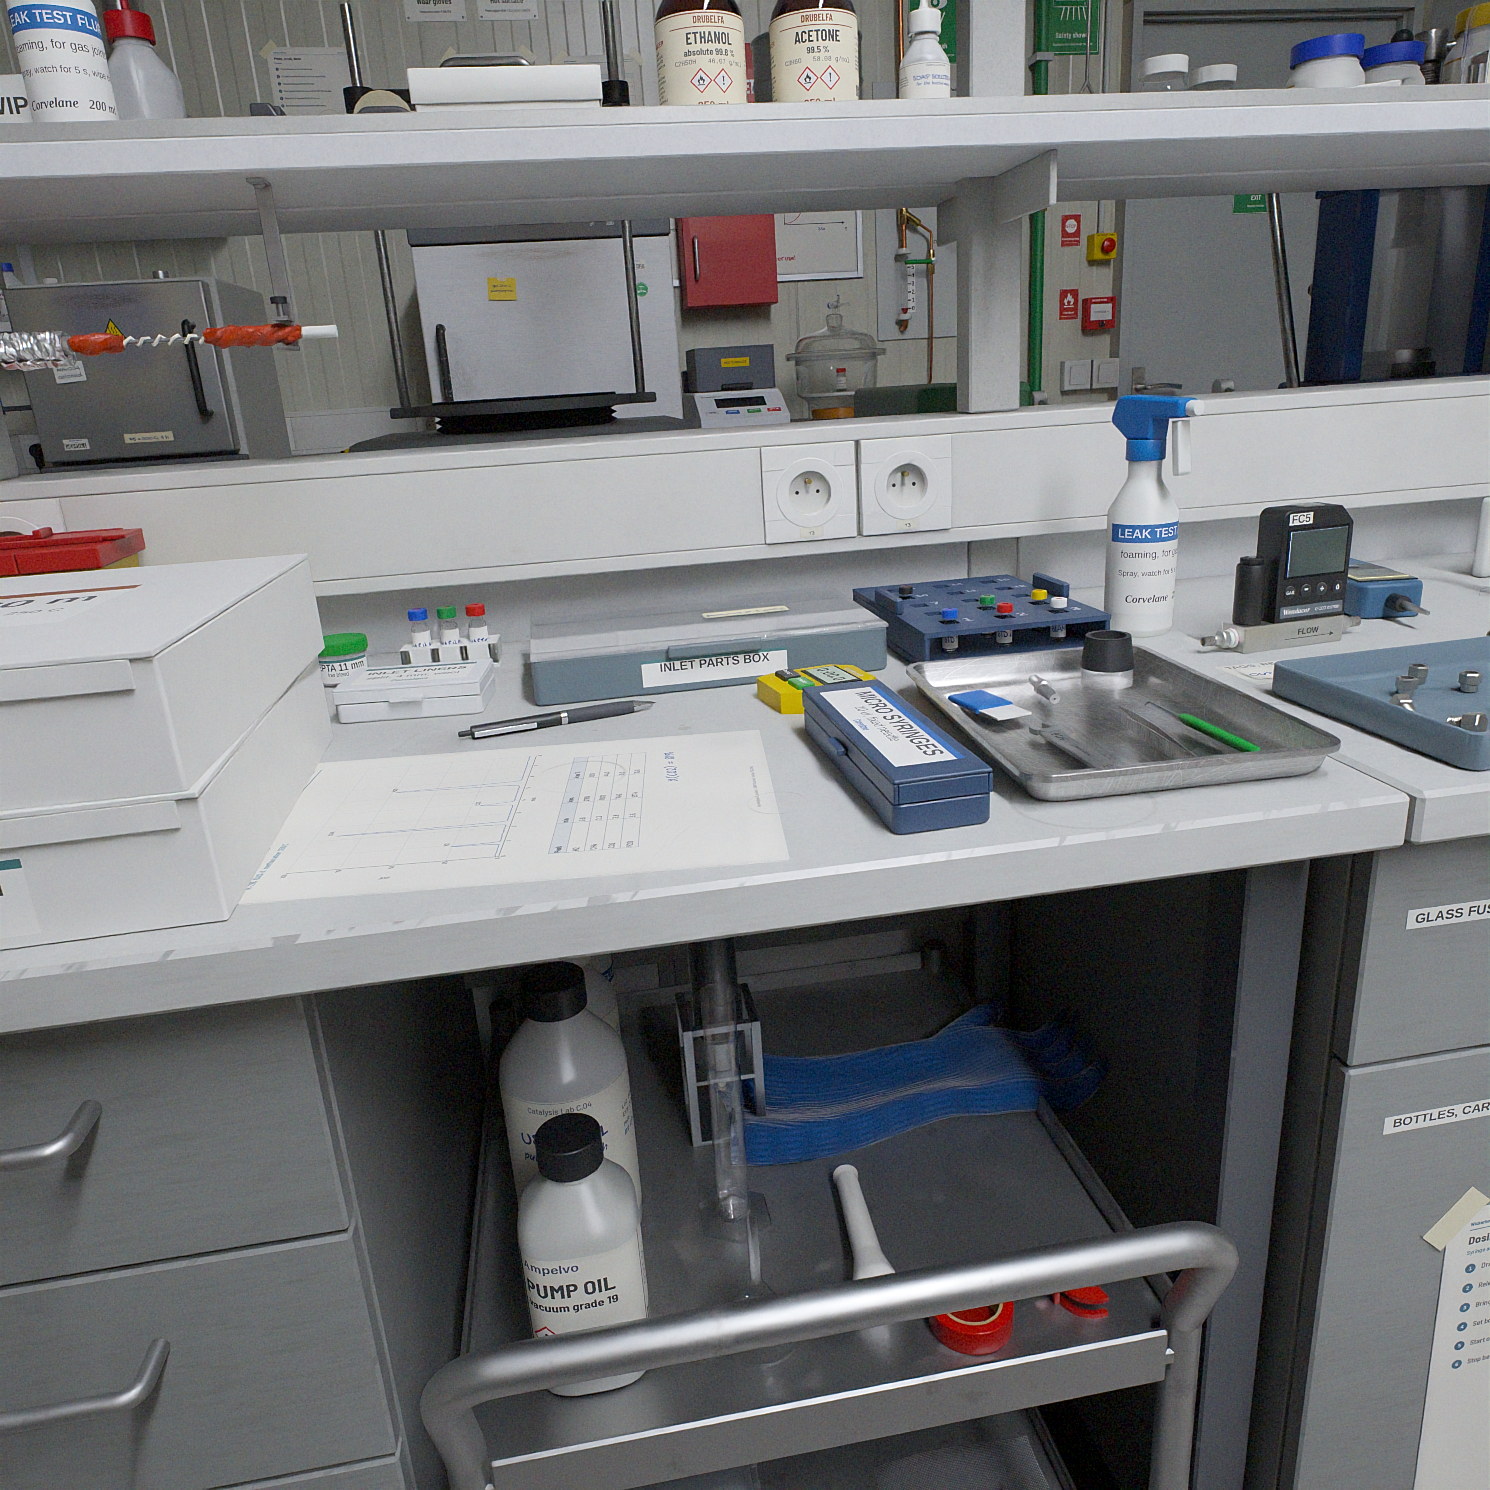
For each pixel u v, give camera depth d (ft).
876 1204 2.816
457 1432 1.986
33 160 2.465
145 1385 1.792
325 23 9.076
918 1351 2.388
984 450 3.315
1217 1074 2.305
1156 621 2.965
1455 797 1.867
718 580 3.476
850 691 2.289
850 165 2.934
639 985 4.009
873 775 1.889
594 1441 2.164
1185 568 3.730
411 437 4.062
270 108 3.034
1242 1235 2.392
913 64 2.869
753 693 2.687
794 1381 2.335
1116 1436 3.429
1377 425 3.503
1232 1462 2.605
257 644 1.979
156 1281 1.840
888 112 2.731
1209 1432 2.561
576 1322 2.260
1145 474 2.890
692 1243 2.726
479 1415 2.302
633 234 7.939
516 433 3.961
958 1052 3.309
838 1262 2.640
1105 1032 3.191
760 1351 2.412
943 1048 3.327
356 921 1.635
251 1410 1.949
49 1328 1.833
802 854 1.769
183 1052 1.727
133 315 7.748
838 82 2.800
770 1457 2.245
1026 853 1.760
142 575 2.223
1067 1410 4.094
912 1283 2.013
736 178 3.020
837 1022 3.614
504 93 2.593
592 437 3.489
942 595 3.159
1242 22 10.440
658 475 3.178
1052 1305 2.482
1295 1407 2.445
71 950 1.601
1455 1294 2.373
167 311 7.776
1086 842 1.773
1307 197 11.035
